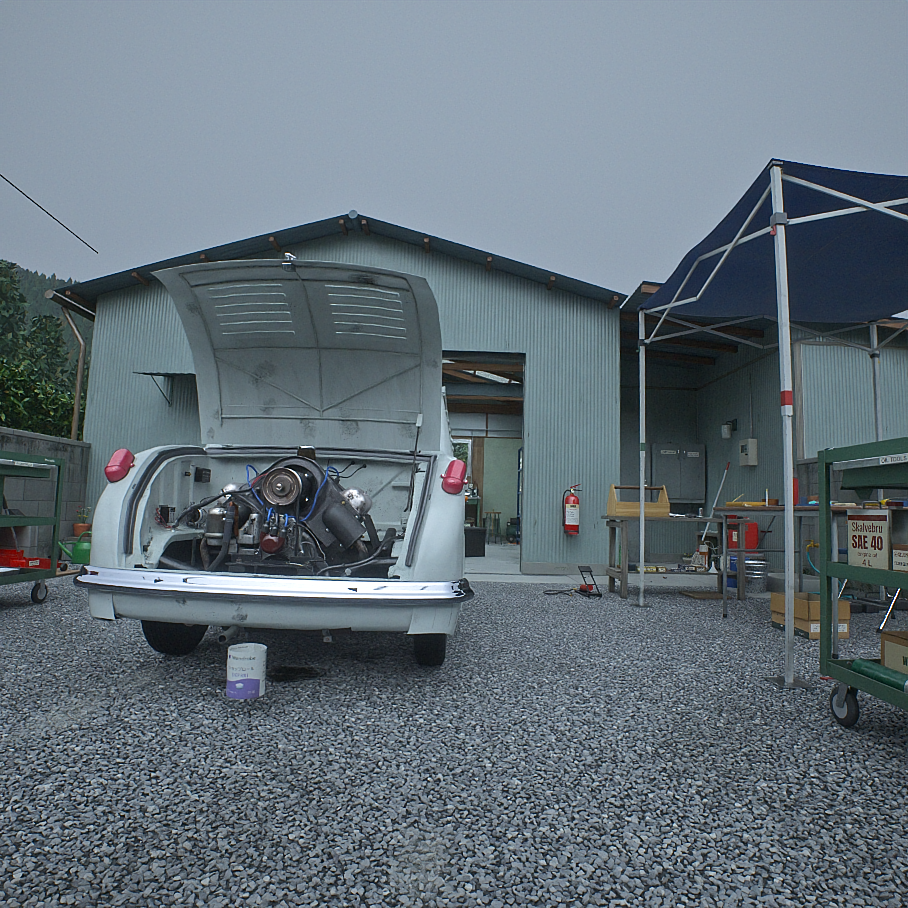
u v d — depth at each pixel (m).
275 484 1.968
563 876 0.964
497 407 11.894
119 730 1.503
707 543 6.387
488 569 6.070
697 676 2.217
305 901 0.867
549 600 4.081
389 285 2.089
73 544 5.369
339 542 2.041
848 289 3.388
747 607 3.910
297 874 0.935
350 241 6.061
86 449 5.774
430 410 2.468
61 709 1.609
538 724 1.690
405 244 6.060
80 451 5.677
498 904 0.881
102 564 1.800
